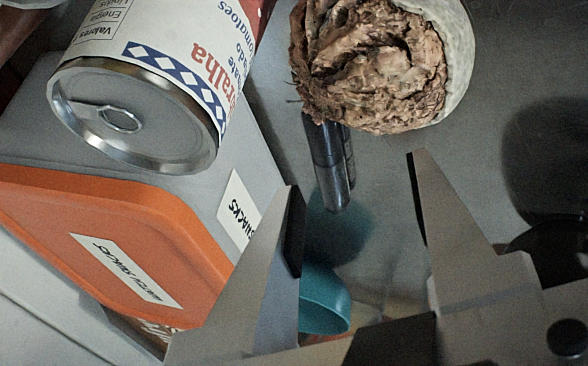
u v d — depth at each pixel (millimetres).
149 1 230
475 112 352
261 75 381
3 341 504
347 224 530
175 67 223
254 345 117
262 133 440
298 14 257
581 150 352
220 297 138
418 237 514
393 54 233
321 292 565
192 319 502
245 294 136
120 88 232
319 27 248
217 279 375
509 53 303
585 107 319
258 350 118
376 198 476
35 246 439
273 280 142
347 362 83
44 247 445
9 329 510
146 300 489
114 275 452
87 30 231
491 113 349
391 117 253
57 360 581
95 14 236
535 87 318
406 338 86
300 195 180
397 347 83
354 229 535
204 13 236
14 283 511
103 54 218
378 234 530
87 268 459
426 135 386
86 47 223
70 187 328
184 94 223
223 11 242
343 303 581
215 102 236
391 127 260
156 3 230
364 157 430
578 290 88
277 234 156
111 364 684
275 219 164
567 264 367
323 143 392
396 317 710
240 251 409
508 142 367
